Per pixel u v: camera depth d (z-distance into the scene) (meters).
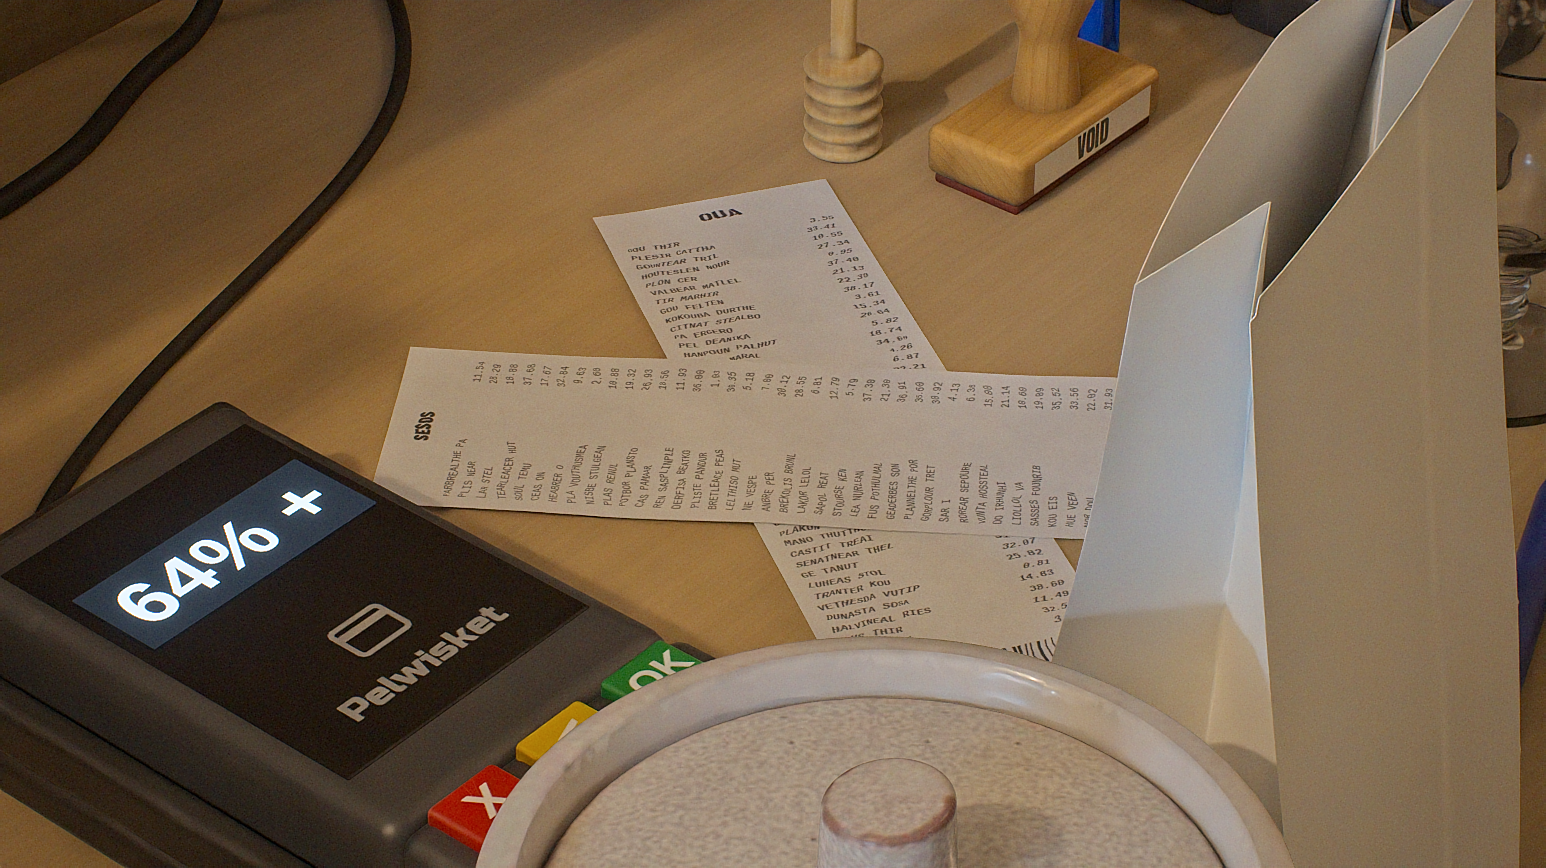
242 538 0.792
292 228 0.965
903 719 0.600
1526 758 0.806
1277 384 0.594
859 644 0.607
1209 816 0.581
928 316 0.940
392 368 0.923
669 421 0.902
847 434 0.898
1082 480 0.883
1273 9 1.040
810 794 0.584
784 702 0.606
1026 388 0.912
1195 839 0.579
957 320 0.938
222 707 0.750
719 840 0.576
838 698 0.608
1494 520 0.715
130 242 0.968
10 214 0.978
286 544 0.790
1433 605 0.685
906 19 1.056
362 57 1.041
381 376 0.920
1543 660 0.832
